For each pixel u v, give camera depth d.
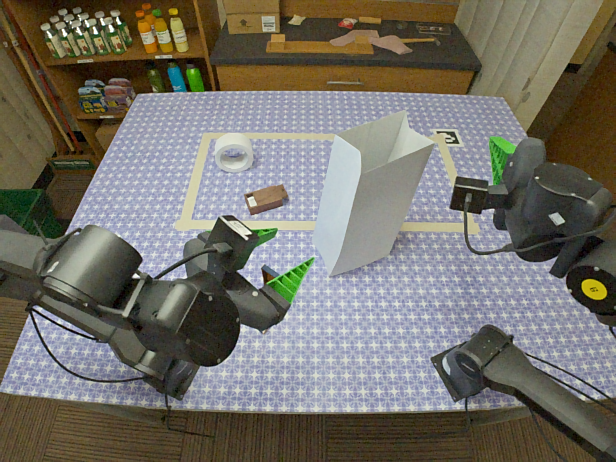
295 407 0.610
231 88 1.548
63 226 1.879
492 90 1.351
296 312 0.720
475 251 0.377
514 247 0.362
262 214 0.875
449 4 1.559
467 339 0.681
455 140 1.049
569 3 0.891
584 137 1.926
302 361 0.659
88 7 1.598
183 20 1.673
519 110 1.221
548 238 0.338
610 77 1.699
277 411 0.607
